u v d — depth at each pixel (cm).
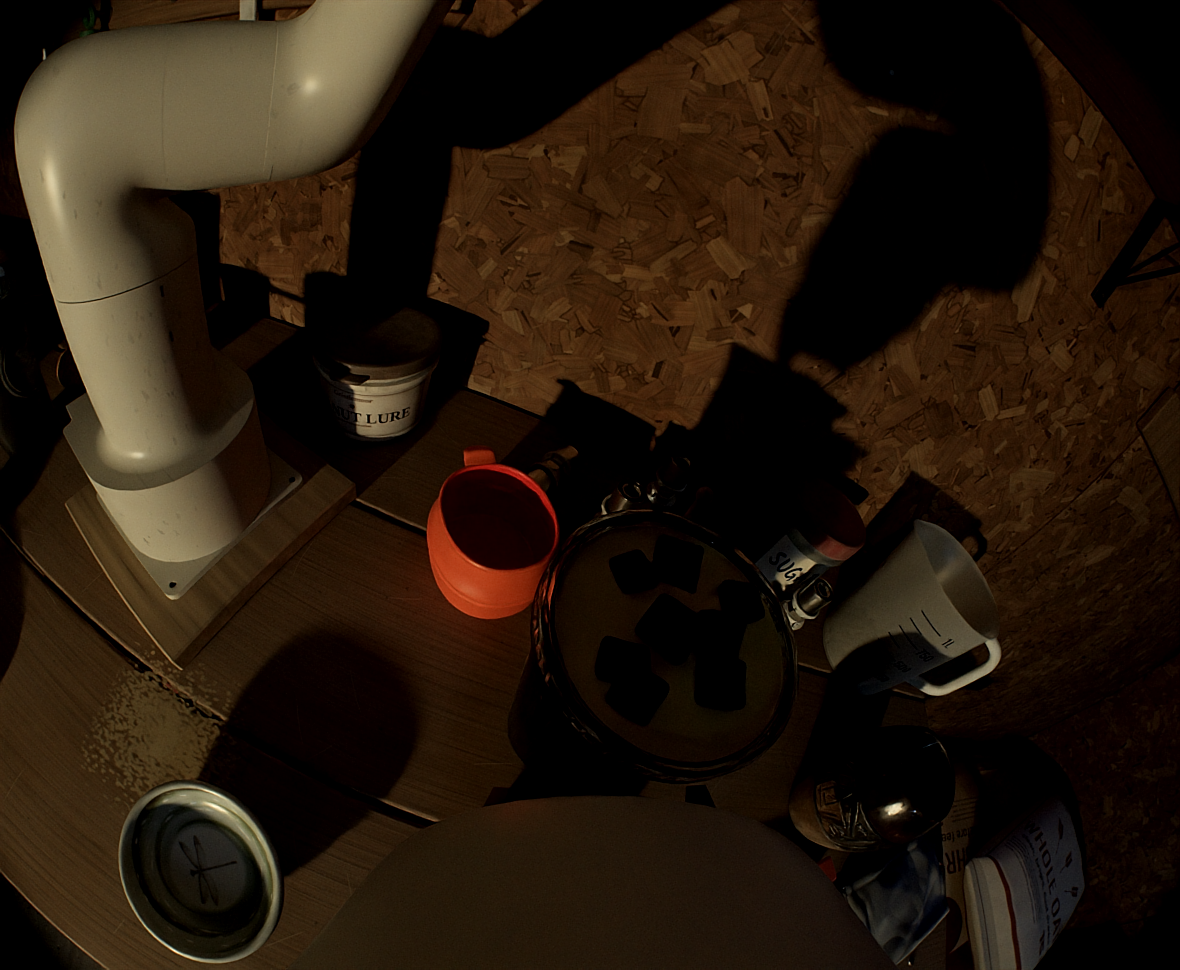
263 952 10.6
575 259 33.1
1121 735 58.8
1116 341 22.1
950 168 20.1
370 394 30.2
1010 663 62.0
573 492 39.4
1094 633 51.1
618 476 42.9
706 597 15.8
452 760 22.0
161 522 17.2
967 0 10.3
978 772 80.8
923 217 23.6
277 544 24.2
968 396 32.4
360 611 25.7
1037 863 43.6
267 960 10.4
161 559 19.2
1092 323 22.4
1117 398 25.4
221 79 7.5
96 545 17.5
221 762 16.1
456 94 23.9
